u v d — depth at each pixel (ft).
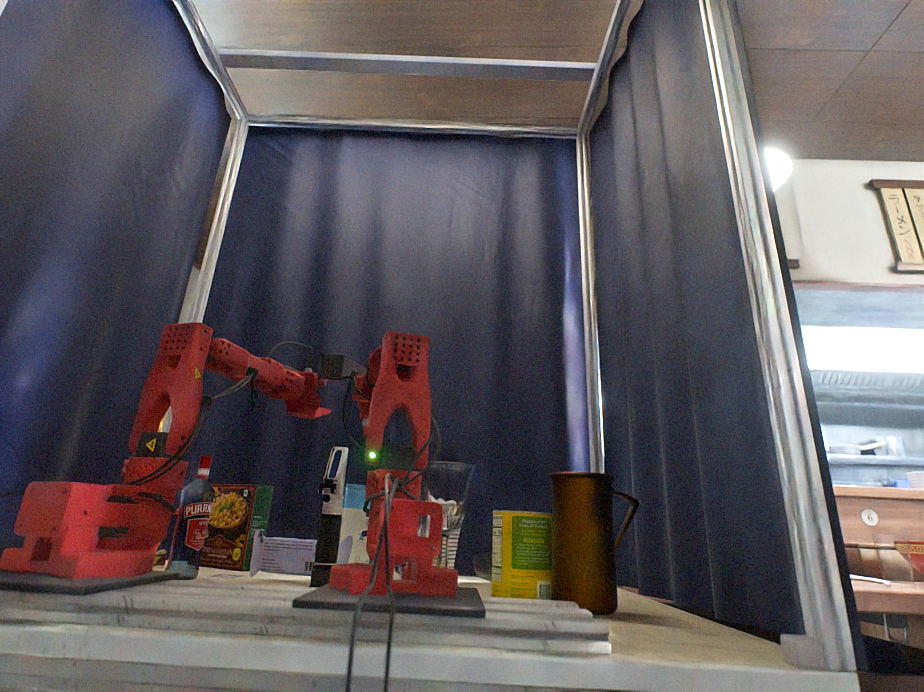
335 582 1.363
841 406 12.745
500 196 3.986
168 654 1.125
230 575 2.373
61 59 2.406
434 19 5.129
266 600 1.252
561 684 1.109
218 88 3.808
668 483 2.294
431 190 4.027
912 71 5.391
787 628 1.557
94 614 1.188
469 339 3.563
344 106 6.259
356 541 2.674
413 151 4.144
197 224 3.708
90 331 2.628
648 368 2.691
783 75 5.535
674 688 1.106
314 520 3.097
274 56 3.575
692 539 2.139
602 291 3.524
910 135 6.230
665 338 2.465
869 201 6.467
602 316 3.473
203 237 9.366
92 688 1.153
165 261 3.250
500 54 5.470
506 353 3.534
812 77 5.538
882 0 4.705
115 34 2.761
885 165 6.650
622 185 3.169
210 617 1.196
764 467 1.709
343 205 3.909
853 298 6.474
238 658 1.123
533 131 4.036
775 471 1.634
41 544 1.375
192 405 1.738
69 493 1.347
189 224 3.469
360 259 3.796
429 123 4.065
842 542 1.211
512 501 3.180
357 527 2.696
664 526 2.406
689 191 2.263
